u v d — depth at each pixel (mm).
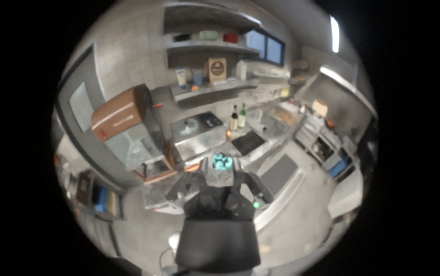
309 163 1292
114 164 747
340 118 723
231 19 341
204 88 547
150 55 417
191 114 904
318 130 1108
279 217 761
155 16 204
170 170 601
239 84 628
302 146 1661
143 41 312
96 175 480
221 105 1014
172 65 554
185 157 696
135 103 261
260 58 920
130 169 387
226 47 453
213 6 190
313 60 850
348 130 531
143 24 207
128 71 390
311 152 1480
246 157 719
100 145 528
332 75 470
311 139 1296
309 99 1424
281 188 1094
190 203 85
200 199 92
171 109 771
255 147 782
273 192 1080
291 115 1255
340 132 761
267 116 1266
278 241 469
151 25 250
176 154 764
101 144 535
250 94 1118
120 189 899
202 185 106
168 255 380
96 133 182
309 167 1226
